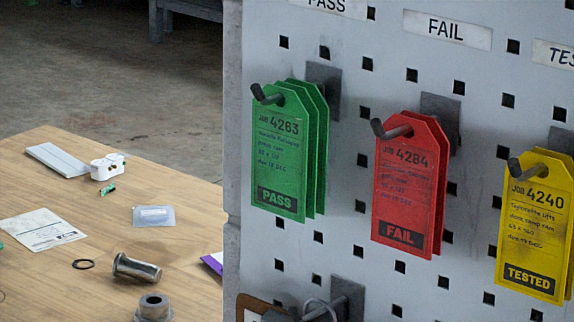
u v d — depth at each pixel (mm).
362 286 980
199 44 6024
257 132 929
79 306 2017
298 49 951
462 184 894
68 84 5477
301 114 897
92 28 6224
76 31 6175
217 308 2021
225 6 1015
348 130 944
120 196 2402
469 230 903
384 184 885
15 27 6217
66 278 2101
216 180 4577
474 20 848
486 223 892
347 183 960
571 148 829
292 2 940
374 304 980
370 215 956
